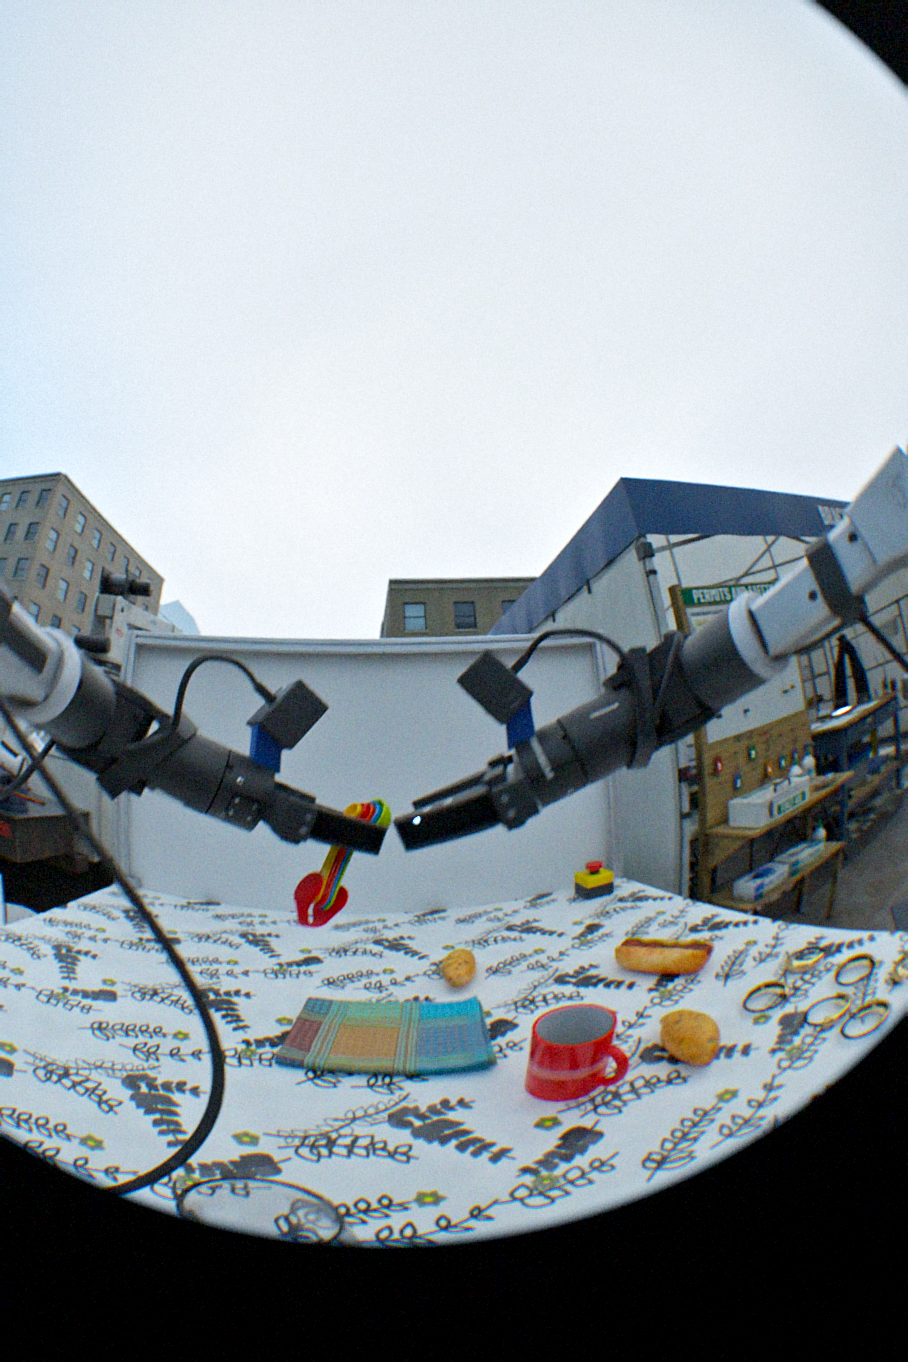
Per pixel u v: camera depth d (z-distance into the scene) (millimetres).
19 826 1113
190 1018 273
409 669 994
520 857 800
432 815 261
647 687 253
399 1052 243
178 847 770
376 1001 374
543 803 254
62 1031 149
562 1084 137
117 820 760
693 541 1686
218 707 928
